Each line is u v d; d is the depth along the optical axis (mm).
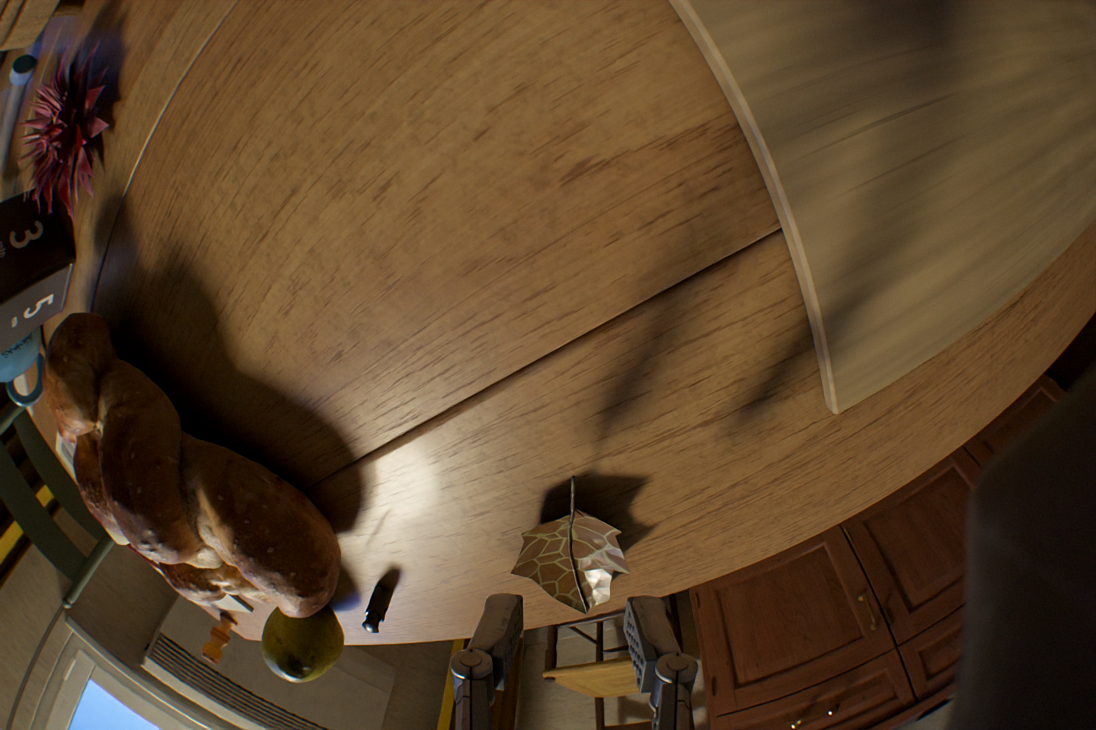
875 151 76
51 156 63
